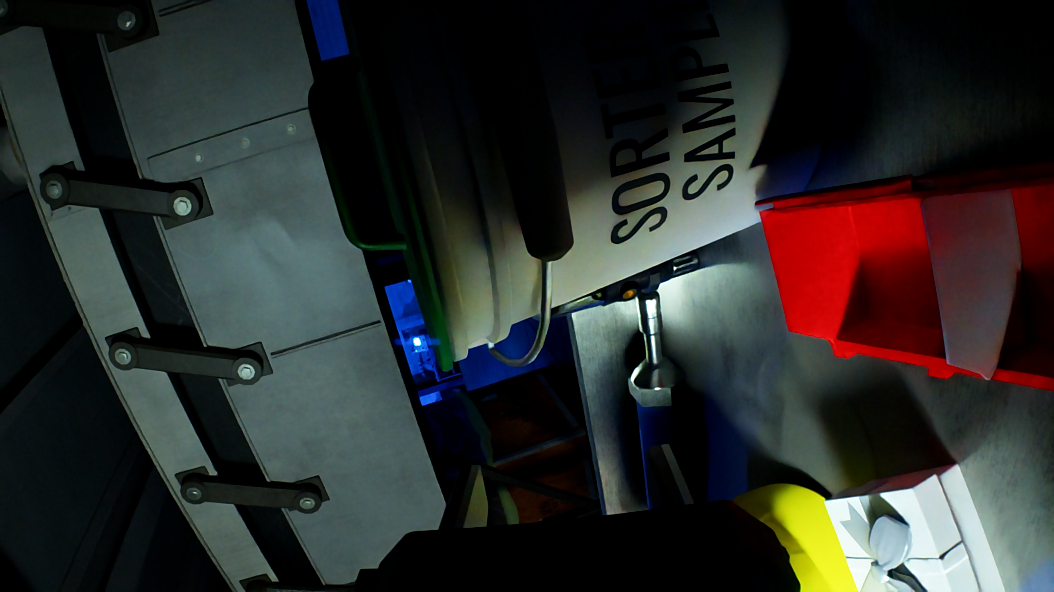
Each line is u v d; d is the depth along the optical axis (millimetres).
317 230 1362
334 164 325
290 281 1381
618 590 133
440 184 237
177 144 1207
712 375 541
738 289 456
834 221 307
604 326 638
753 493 475
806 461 421
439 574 143
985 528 257
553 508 4777
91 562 1722
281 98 1245
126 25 1044
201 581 2350
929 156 246
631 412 687
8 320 1704
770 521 441
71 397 1995
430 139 231
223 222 1292
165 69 1148
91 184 1132
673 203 292
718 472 583
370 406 1543
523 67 208
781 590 136
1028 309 210
